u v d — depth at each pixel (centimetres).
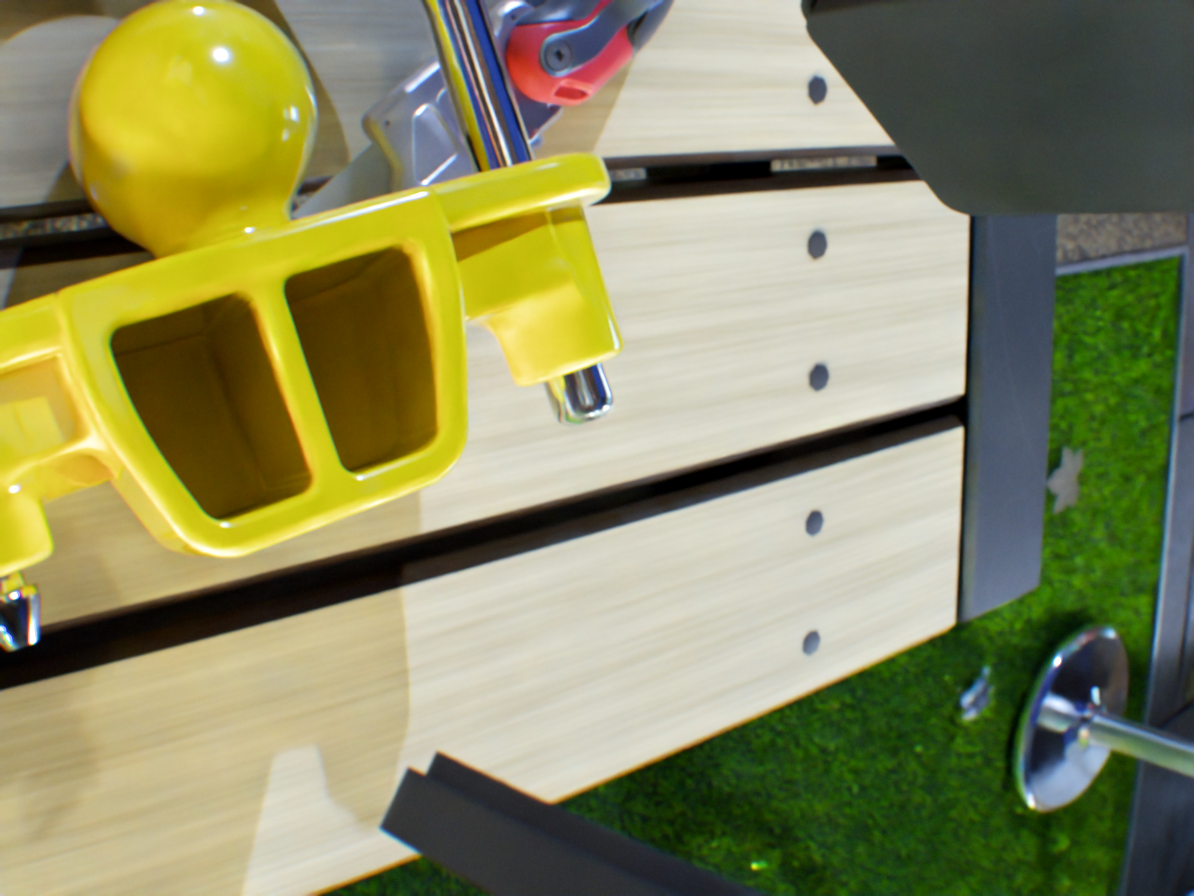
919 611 45.2
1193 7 9.5
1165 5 9.6
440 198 22.9
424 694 31.1
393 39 28.0
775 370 38.4
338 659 29.2
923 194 42.1
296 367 20.9
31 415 19.1
